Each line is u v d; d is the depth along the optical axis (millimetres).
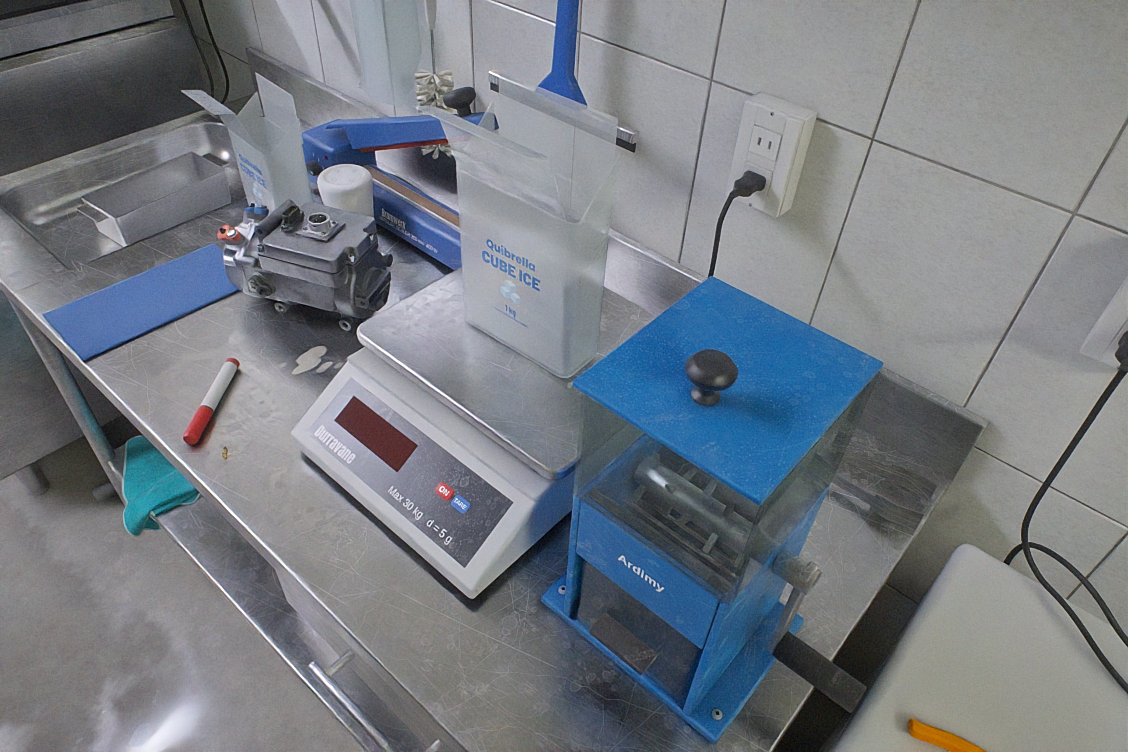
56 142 1506
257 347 1039
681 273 1055
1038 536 913
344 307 1025
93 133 1548
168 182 1402
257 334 1058
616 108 1013
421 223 1182
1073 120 682
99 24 1508
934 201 798
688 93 929
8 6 1379
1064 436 831
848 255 895
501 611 776
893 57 755
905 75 755
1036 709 728
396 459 837
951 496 967
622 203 1090
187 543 1551
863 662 1241
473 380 847
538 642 754
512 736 688
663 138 987
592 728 697
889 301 889
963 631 782
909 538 862
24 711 1521
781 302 992
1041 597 815
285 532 831
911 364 911
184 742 1493
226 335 1054
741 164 888
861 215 859
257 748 1491
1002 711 725
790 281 967
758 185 870
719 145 937
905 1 723
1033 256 760
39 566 1751
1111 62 643
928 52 732
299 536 828
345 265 993
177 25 1572
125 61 1529
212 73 1718
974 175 760
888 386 923
